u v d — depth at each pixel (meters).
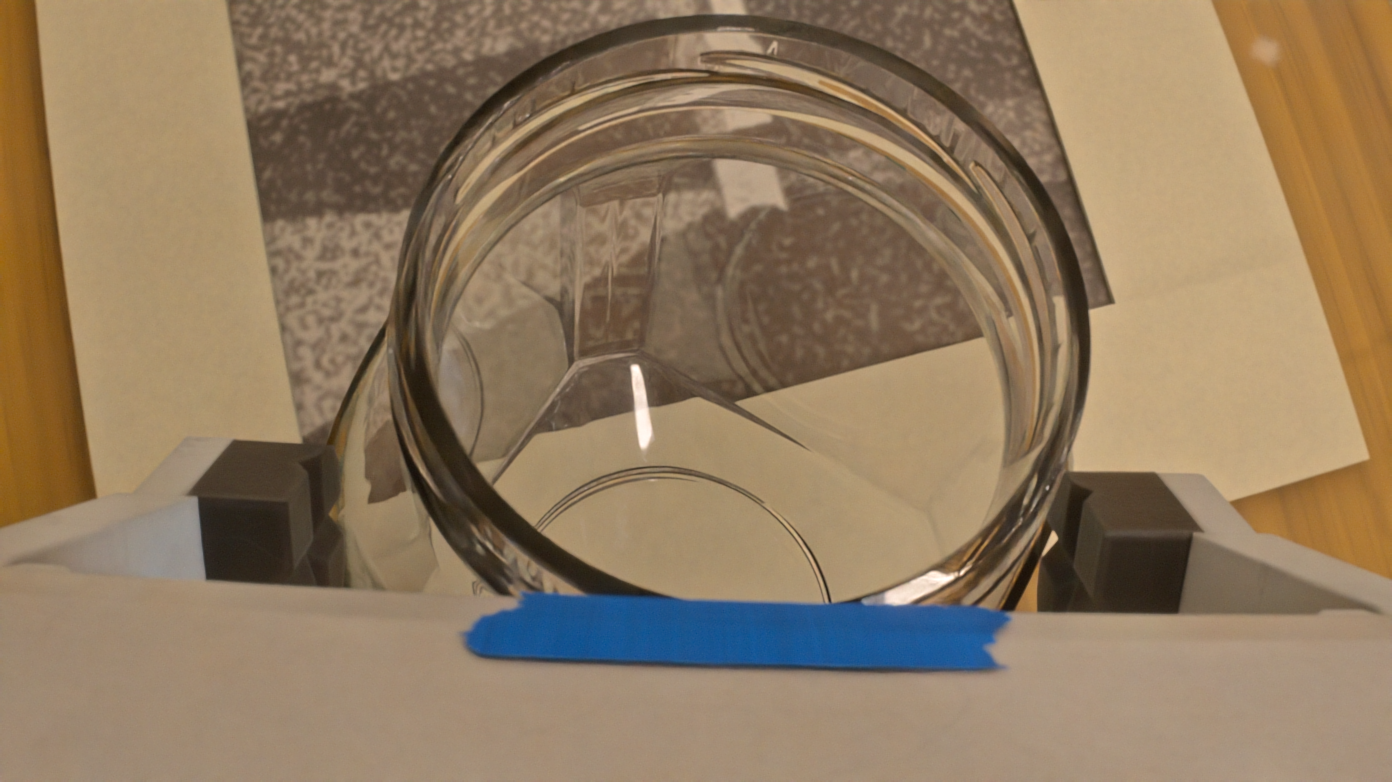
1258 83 0.291
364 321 0.275
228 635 0.073
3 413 0.276
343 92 0.284
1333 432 0.269
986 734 0.068
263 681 0.069
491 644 0.073
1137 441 0.269
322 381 0.272
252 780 0.061
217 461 0.121
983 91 0.285
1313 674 0.074
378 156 0.282
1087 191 0.279
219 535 0.114
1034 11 0.287
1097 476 0.127
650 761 0.065
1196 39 0.286
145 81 0.283
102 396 0.270
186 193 0.278
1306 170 0.287
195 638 0.073
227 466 0.120
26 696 0.066
